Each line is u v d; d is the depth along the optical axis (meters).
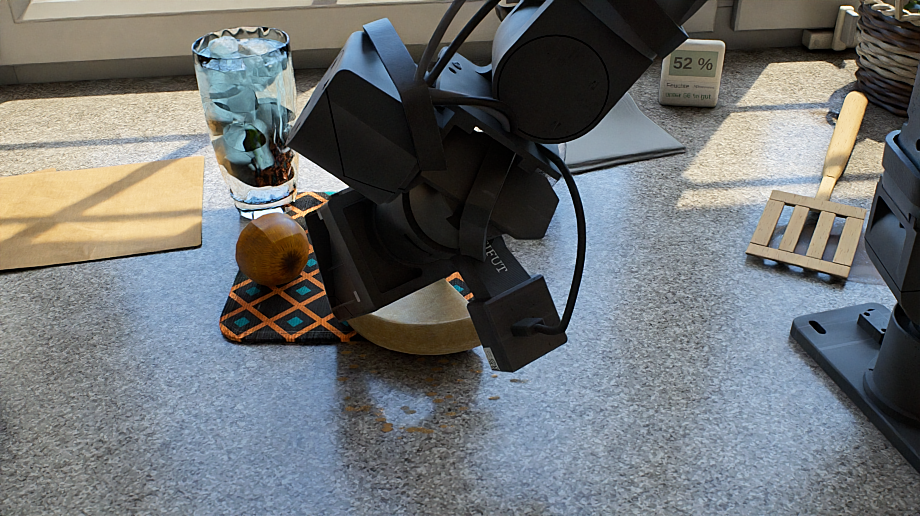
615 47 0.413
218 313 0.653
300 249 0.653
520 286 0.484
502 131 0.434
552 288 0.673
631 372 0.590
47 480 0.517
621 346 0.613
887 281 0.497
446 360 0.603
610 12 0.395
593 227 0.746
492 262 0.488
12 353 0.617
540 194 0.467
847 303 0.650
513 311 0.480
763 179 0.813
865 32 0.930
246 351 0.615
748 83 1.005
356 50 0.438
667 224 0.748
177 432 0.549
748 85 1.000
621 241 0.727
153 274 0.698
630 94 0.983
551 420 0.553
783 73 1.030
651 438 0.538
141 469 0.523
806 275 0.681
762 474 0.512
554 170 0.440
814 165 0.834
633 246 0.720
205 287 0.681
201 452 0.534
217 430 0.550
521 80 0.423
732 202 0.778
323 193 0.796
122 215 0.775
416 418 0.556
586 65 0.418
